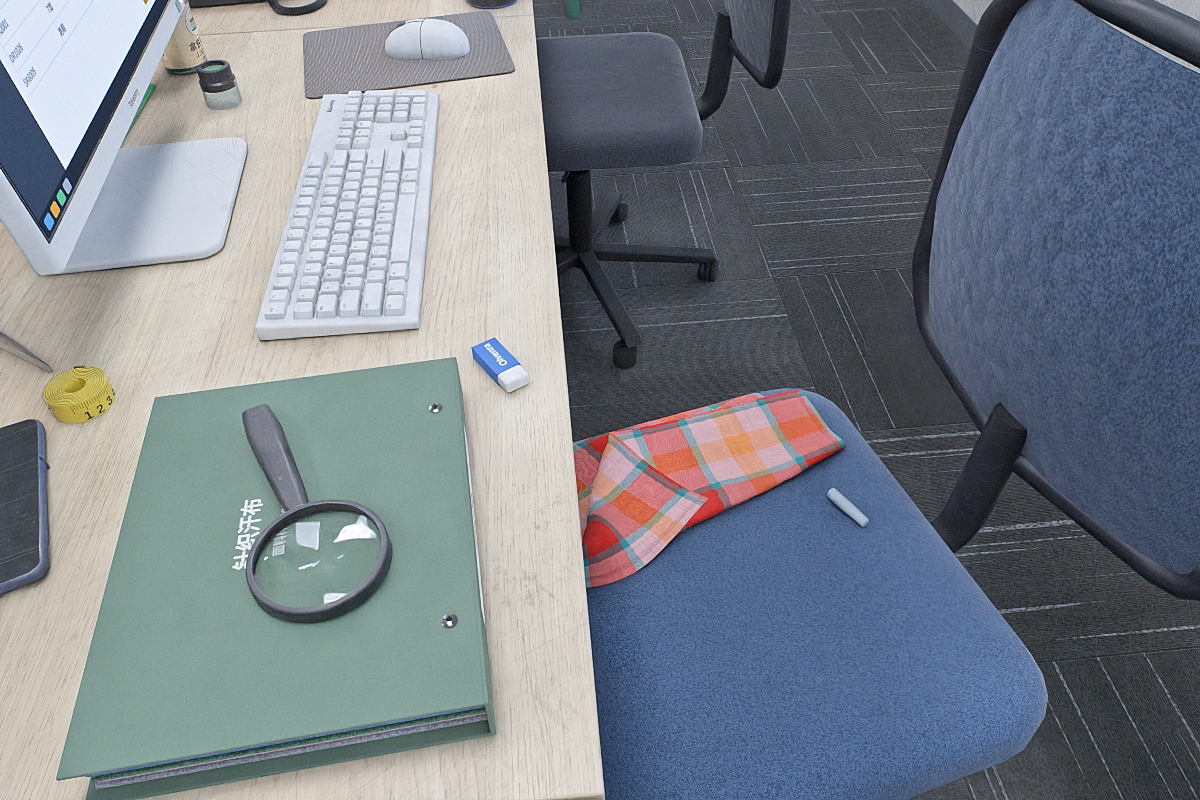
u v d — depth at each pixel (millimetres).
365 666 506
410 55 1171
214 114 1082
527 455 669
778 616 882
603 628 874
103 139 781
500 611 573
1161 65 657
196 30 1148
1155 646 1377
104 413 713
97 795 492
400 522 580
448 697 492
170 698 495
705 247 2168
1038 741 1275
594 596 901
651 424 1063
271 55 1201
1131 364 731
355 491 599
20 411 718
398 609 533
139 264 853
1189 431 709
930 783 788
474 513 631
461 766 502
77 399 698
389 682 499
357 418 649
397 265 818
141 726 484
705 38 3051
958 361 981
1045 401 836
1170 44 665
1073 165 737
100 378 714
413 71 1147
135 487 607
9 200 631
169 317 800
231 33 1263
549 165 1584
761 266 2107
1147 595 1442
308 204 888
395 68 1155
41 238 656
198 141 1011
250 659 511
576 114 1645
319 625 526
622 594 903
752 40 1545
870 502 971
